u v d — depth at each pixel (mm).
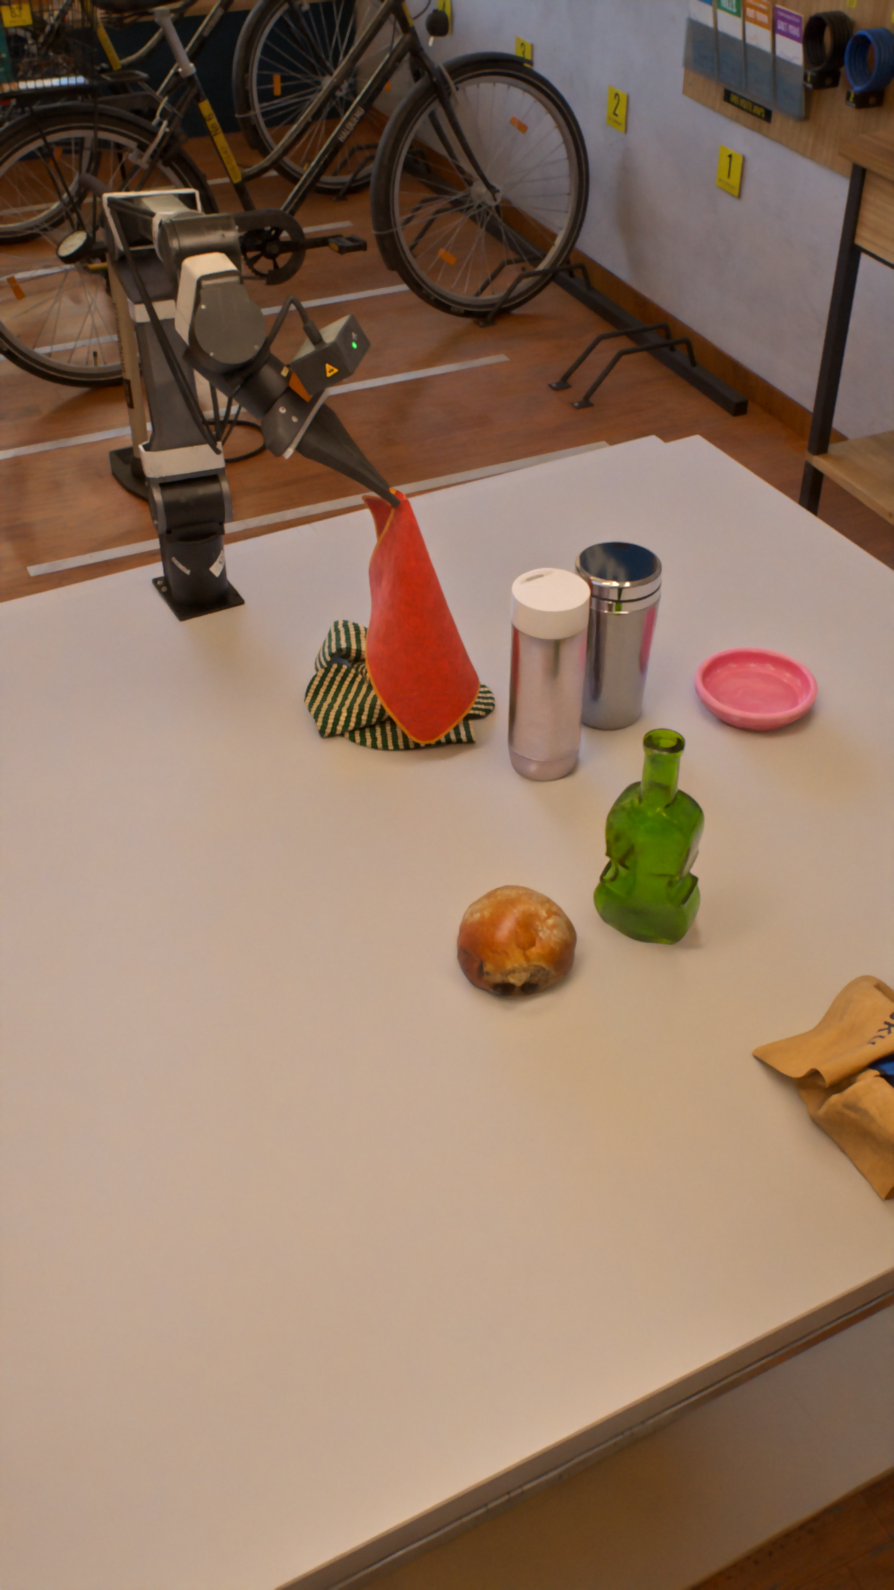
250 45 4750
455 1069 1239
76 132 3664
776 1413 1586
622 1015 1283
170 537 1695
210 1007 1290
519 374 4042
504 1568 1467
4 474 3625
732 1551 1479
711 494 1960
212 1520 961
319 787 1512
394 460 3677
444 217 4937
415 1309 1074
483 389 3973
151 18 5251
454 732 1570
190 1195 1146
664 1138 1186
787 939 1351
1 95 3460
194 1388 1029
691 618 1741
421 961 1331
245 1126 1195
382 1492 975
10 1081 1230
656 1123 1197
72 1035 1267
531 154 4646
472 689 1500
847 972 1320
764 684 1629
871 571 1818
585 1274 1095
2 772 1530
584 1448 1023
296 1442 1000
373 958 1334
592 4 4122
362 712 1568
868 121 3245
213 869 1421
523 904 1293
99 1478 982
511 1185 1153
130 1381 1033
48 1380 1033
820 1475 1536
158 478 1662
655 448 2056
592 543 1868
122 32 5257
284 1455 993
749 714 1552
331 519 1919
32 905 1385
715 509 1931
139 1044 1259
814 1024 1275
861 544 3377
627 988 1306
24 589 3240
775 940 1350
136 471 3576
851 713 1604
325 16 5503
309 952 1339
